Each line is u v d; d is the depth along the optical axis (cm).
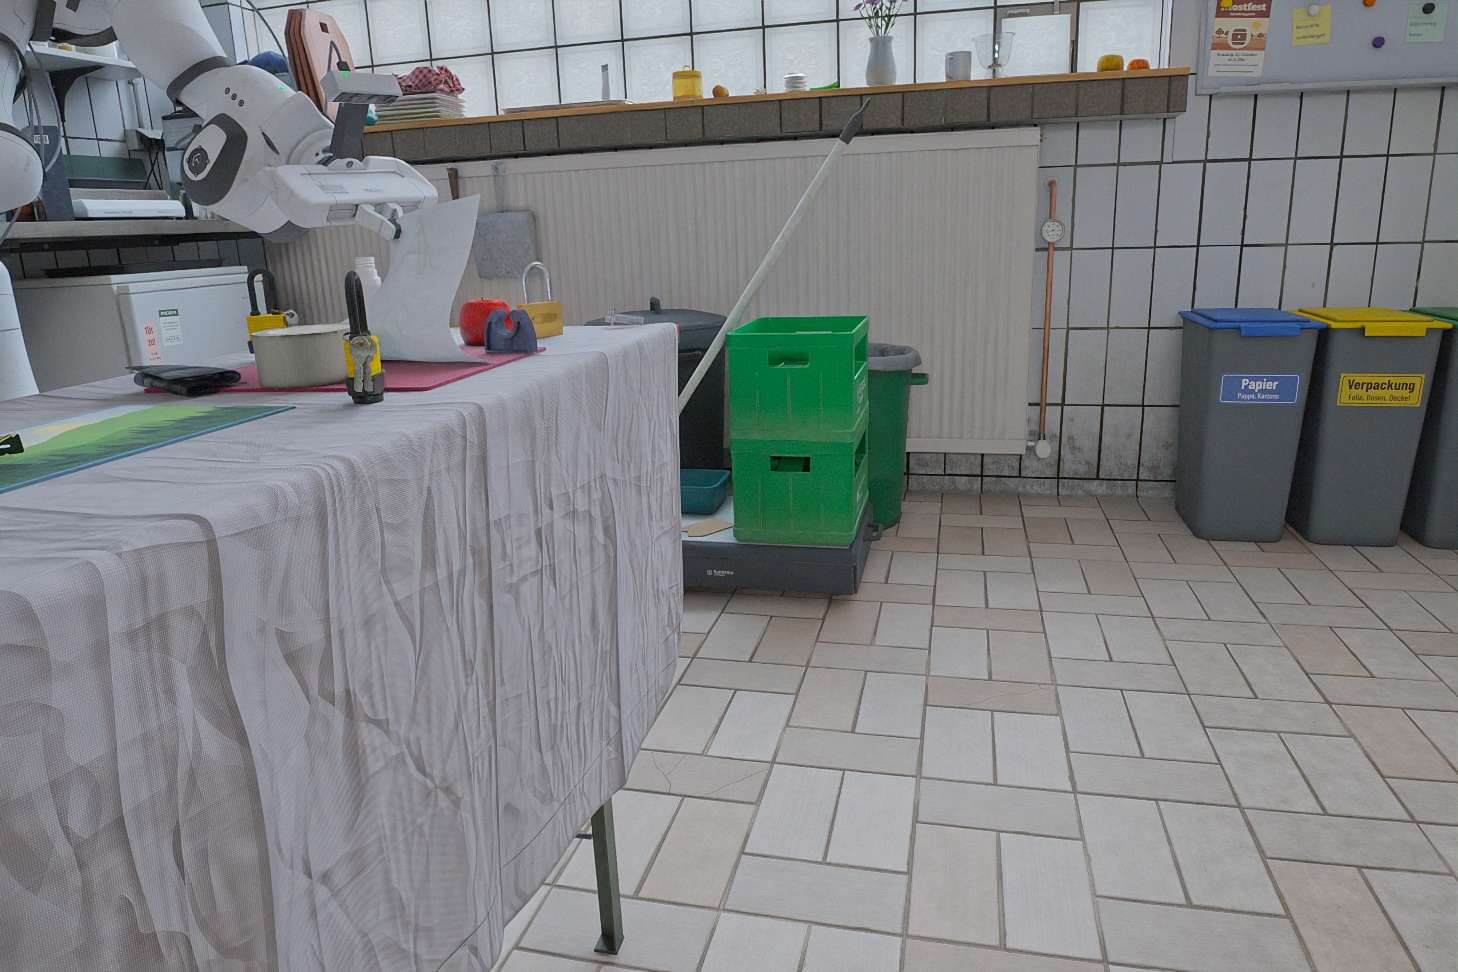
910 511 298.3
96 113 310.7
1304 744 159.1
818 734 169.9
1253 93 265.9
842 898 127.8
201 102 119.2
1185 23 266.6
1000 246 284.2
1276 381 243.4
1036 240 292.7
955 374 297.8
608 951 119.2
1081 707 175.1
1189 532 268.1
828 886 130.3
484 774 73.7
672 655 128.6
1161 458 301.2
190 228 279.4
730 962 117.3
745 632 214.1
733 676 193.3
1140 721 169.2
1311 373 251.6
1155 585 230.9
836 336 209.5
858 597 231.5
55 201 243.2
